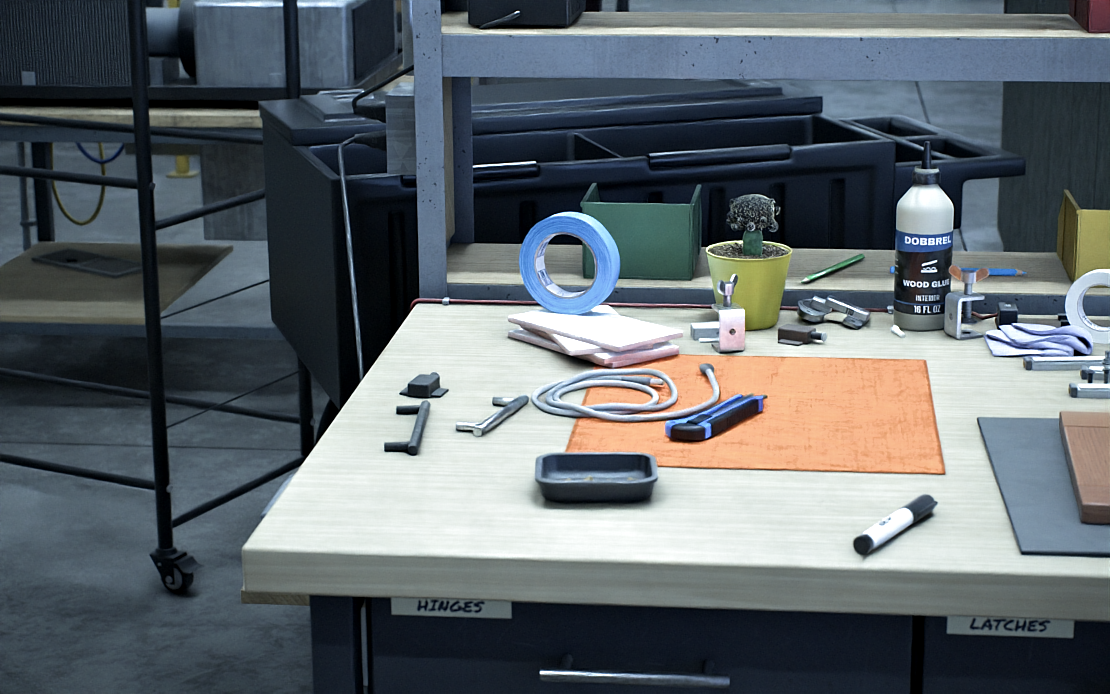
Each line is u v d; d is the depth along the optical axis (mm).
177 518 4275
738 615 1988
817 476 2151
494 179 3488
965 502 2074
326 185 3437
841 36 2719
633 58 2753
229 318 6306
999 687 1979
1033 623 1960
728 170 3590
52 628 4095
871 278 2857
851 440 2256
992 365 2528
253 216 5468
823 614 1979
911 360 2548
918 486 2119
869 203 3685
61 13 5235
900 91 10300
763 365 2532
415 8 2763
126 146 6019
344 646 2030
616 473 2144
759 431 2287
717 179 3593
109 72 5258
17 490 4858
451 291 2856
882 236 3702
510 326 2714
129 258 5939
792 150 3619
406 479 2151
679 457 2206
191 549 4492
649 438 2267
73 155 8850
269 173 3941
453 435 2287
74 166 8617
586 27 2812
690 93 3909
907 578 1911
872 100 10048
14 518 4682
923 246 2646
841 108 9835
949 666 1979
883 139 3683
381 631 2030
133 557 4451
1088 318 2730
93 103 5349
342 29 5181
